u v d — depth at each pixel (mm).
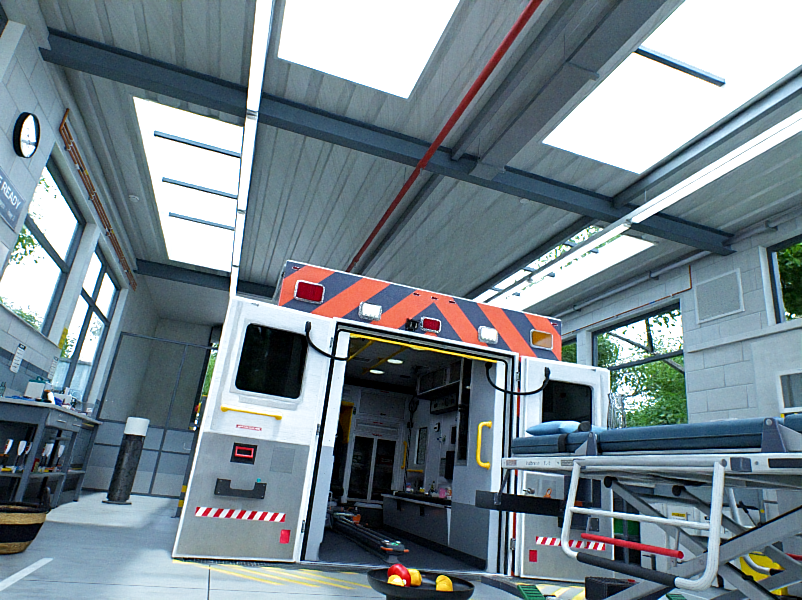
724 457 1287
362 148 4444
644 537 5381
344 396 7646
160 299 10178
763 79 3652
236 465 3392
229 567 3049
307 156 5001
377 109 4295
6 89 3431
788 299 9712
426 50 3805
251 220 6428
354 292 4170
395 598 2007
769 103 3649
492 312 4525
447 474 6117
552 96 3593
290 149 4921
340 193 5603
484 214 5685
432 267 7209
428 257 6962
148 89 4019
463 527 4486
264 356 4358
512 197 5301
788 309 10447
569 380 4396
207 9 3513
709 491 5200
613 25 3012
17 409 4120
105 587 2296
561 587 3666
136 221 6867
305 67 3897
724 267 5561
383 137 4522
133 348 9364
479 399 4683
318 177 5375
